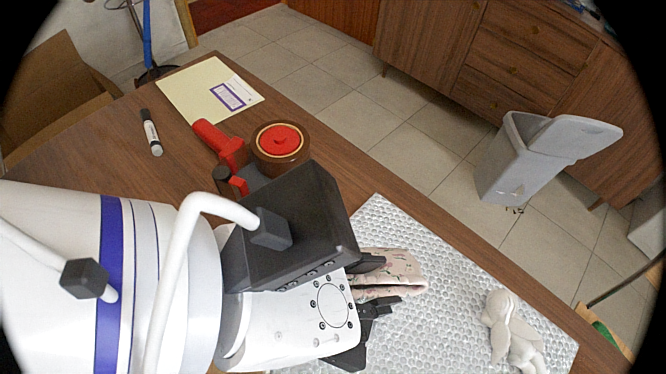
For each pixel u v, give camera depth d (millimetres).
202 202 78
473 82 1444
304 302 187
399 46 1619
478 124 1737
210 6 2434
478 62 1361
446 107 1803
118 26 1606
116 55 1710
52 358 84
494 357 378
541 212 1425
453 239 482
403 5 1440
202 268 130
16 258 81
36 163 536
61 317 87
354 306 221
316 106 1756
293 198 117
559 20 996
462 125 1724
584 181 1313
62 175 522
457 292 435
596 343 395
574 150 1003
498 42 1234
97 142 567
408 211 507
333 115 1721
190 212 77
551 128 917
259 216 99
